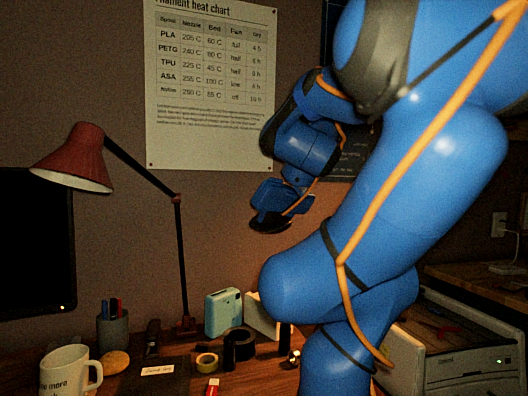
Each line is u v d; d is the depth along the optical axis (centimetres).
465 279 113.3
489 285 108.0
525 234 146.5
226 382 72.8
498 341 84.7
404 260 33.3
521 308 95.3
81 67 83.0
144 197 91.9
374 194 30.4
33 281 67.4
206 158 96.2
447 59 25.3
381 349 88.1
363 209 32.1
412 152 25.4
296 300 40.0
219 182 98.6
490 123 25.1
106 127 86.6
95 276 90.2
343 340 46.5
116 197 89.5
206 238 99.4
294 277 40.2
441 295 108.1
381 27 25.1
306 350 48.3
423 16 25.0
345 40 27.8
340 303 39.2
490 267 122.9
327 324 51.6
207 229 99.1
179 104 91.9
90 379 73.0
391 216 29.8
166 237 95.3
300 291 39.8
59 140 83.4
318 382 44.9
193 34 90.8
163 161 92.3
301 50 102.3
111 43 84.6
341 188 113.4
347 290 35.2
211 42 92.6
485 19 25.2
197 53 91.8
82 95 83.8
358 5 26.6
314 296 39.4
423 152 25.9
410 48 25.3
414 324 93.4
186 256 98.0
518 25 25.8
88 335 91.5
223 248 101.6
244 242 103.7
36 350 84.6
